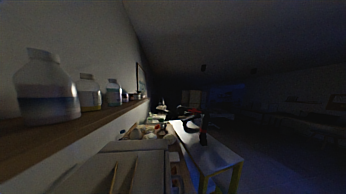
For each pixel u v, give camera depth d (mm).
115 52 513
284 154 1315
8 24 156
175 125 1033
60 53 237
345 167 1101
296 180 914
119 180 196
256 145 1531
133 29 813
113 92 298
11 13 159
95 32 358
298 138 1826
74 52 275
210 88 5510
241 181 888
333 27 744
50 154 92
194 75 2872
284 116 1870
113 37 488
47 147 89
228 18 684
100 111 232
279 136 1894
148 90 1848
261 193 784
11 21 159
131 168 227
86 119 164
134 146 319
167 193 174
